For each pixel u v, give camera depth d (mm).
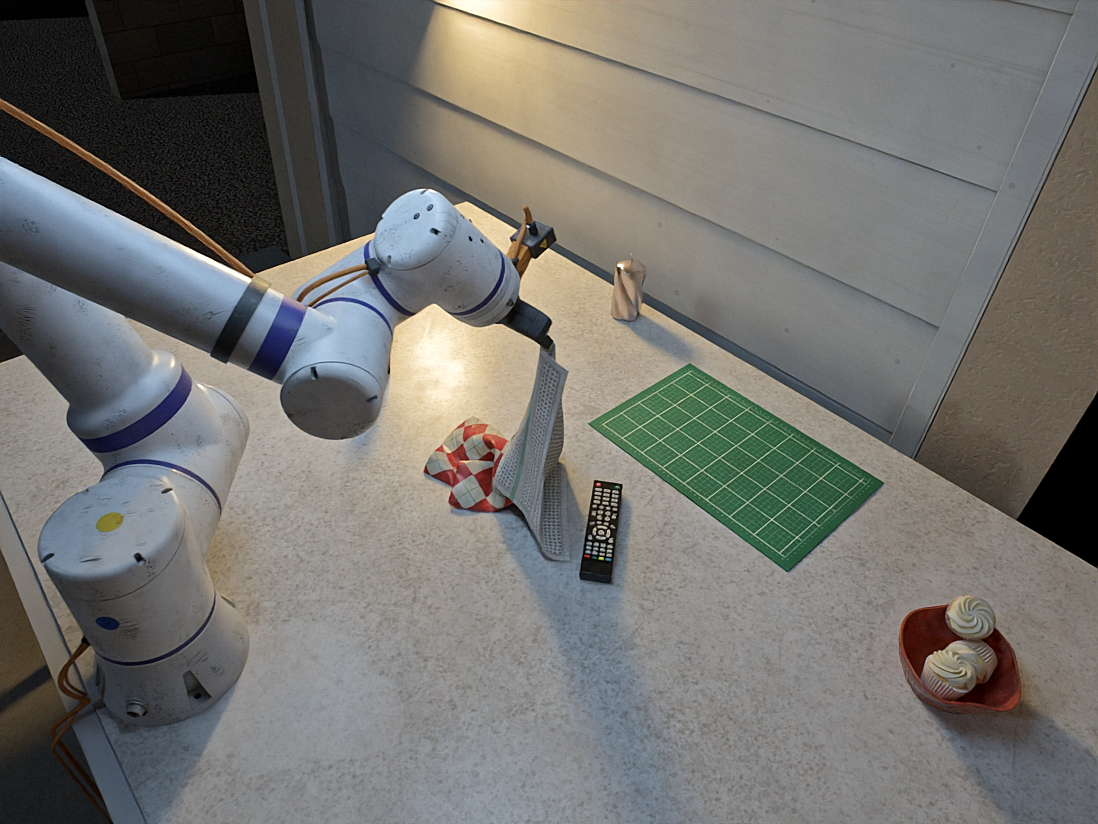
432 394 1510
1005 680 1009
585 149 1873
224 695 1011
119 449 954
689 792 930
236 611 1067
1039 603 1158
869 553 1228
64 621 1089
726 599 1153
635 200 1828
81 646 944
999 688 1010
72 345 885
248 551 1198
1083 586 1185
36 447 1363
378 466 1352
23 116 713
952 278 1315
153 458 963
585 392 1528
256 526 1238
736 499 1310
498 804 914
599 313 1751
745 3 1390
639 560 1206
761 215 1563
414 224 819
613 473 1354
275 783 924
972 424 1361
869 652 1087
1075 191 1093
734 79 1472
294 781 927
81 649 941
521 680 1041
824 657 1079
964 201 1248
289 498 1287
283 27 2745
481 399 1502
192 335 726
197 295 712
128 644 894
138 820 887
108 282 686
